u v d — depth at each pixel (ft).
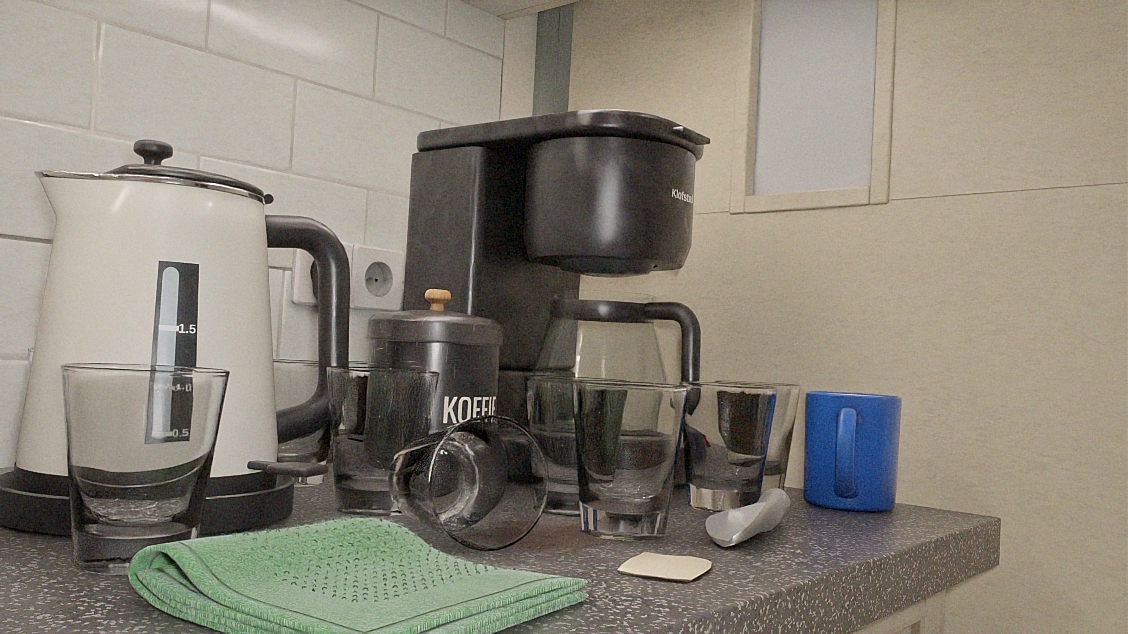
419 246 3.017
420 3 3.631
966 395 2.922
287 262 3.208
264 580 1.336
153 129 2.850
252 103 3.099
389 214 3.537
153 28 2.845
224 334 1.912
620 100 3.945
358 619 1.189
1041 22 2.840
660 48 3.818
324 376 2.285
